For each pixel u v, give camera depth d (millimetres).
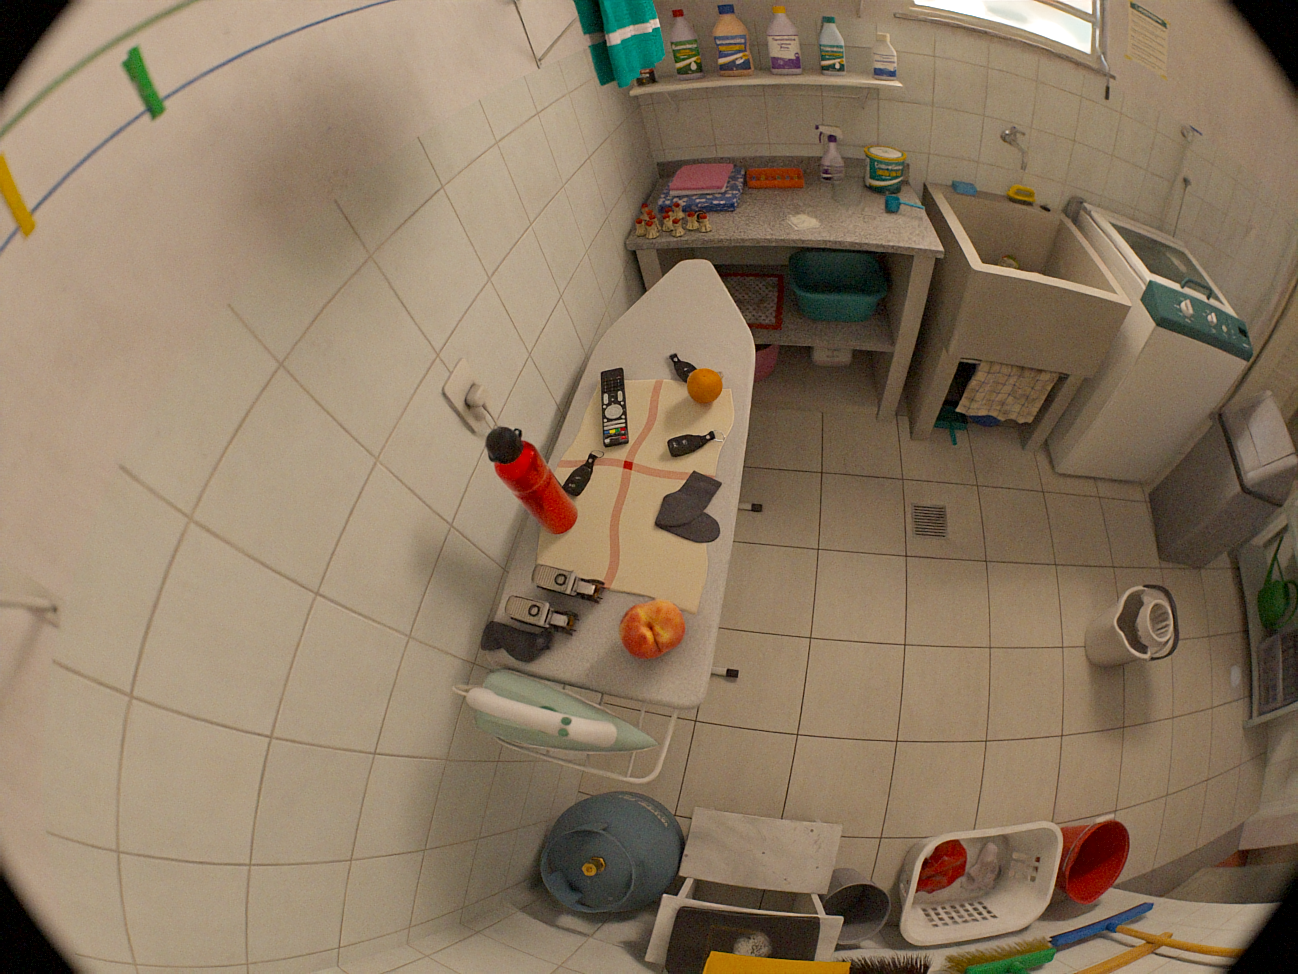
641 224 1310
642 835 947
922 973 482
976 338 1198
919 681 1290
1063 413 1423
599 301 1235
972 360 1335
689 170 1435
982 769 1071
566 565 796
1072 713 1050
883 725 1248
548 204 908
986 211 1243
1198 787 606
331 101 355
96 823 113
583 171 1034
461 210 654
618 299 1366
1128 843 561
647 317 1106
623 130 1234
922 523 1569
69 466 175
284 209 358
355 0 294
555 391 1055
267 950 238
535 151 817
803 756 1259
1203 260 860
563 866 908
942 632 1352
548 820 1117
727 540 764
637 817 997
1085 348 1046
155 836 181
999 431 1684
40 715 100
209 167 246
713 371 885
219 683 328
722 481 823
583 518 840
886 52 867
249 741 351
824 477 1760
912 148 1219
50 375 143
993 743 1105
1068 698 1084
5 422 98
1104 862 609
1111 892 552
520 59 679
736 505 801
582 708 629
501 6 561
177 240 244
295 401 435
